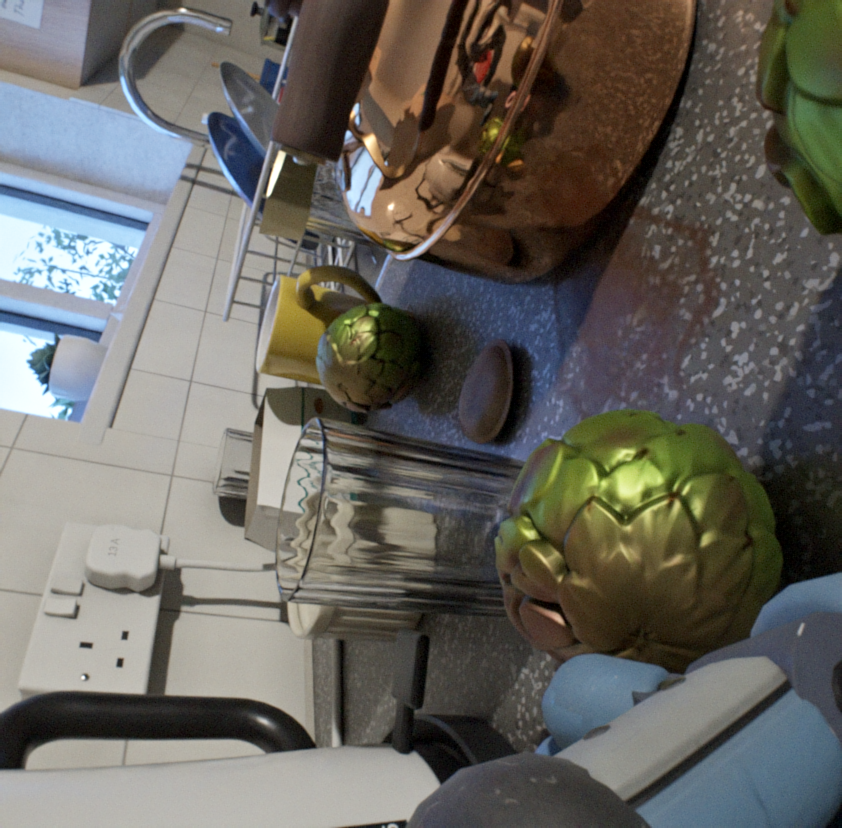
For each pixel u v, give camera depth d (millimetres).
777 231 172
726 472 131
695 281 200
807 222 162
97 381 661
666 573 116
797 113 97
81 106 1191
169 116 1287
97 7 1179
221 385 737
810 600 53
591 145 221
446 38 202
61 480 555
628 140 222
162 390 691
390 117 228
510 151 219
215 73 1639
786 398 159
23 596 464
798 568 146
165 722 295
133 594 470
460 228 251
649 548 118
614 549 120
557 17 194
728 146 196
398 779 218
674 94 220
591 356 245
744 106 191
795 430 155
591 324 250
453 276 401
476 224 248
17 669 424
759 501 130
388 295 531
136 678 425
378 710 369
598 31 201
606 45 204
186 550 557
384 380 380
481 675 272
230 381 748
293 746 300
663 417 202
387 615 332
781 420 160
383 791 211
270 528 460
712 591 116
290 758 229
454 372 368
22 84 1157
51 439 582
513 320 313
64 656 415
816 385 152
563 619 128
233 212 1072
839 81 85
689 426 143
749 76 191
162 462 618
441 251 271
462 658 290
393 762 230
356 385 378
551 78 205
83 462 579
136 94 951
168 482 603
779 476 157
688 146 214
